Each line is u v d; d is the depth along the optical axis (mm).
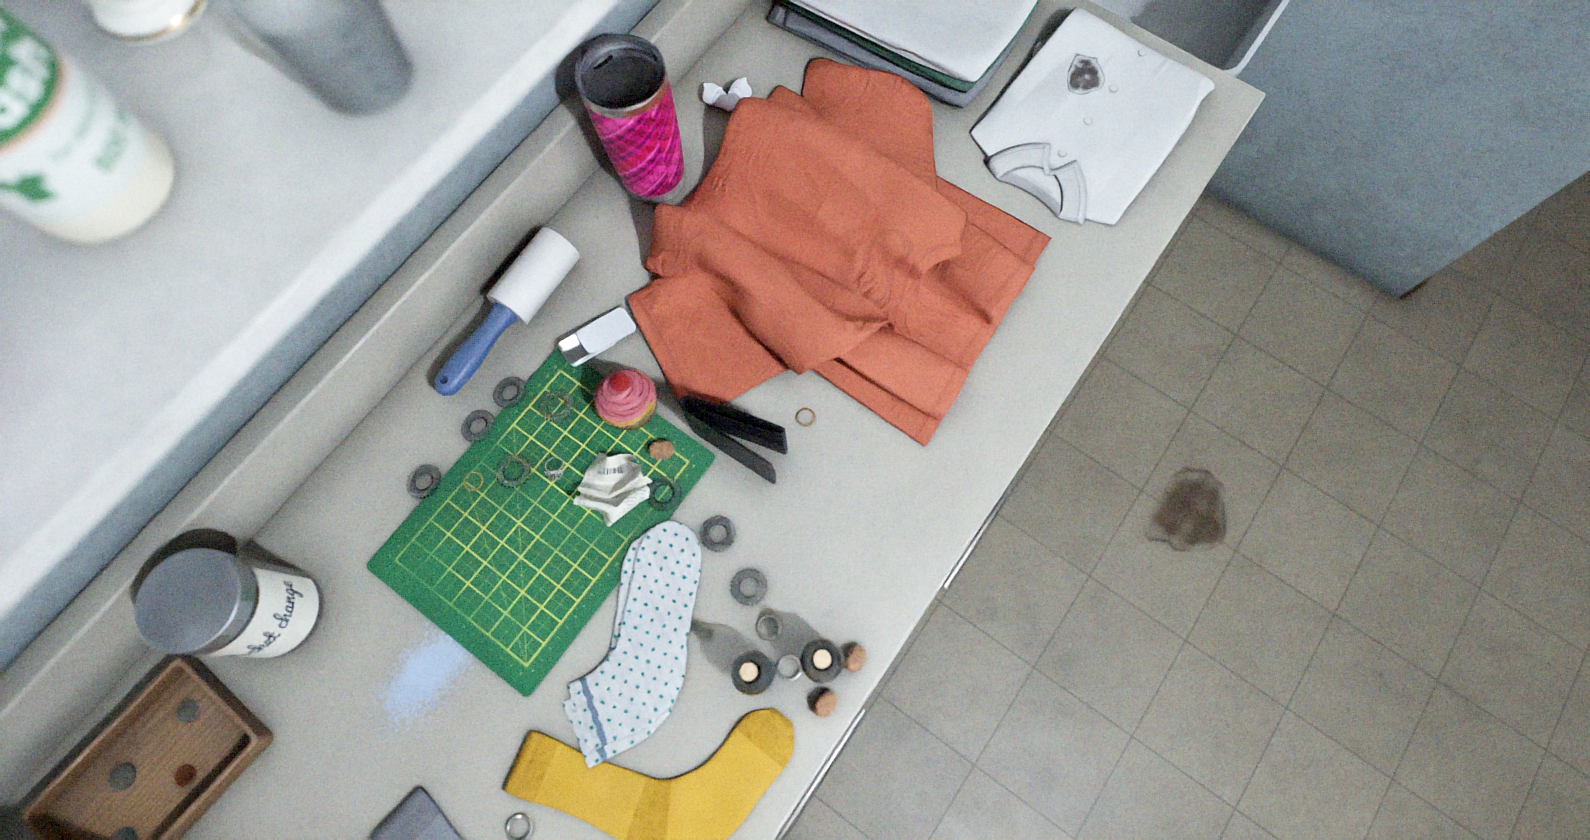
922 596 815
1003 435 866
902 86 961
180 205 411
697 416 786
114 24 436
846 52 998
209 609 686
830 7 950
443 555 823
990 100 998
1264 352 1881
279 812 753
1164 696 1650
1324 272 1945
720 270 846
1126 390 1852
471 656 796
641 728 771
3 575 356
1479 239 1678
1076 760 1613
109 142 374
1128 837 1571
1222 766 1610
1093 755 1616
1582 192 2015
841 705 783
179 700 779
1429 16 1400
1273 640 1684
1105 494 1778
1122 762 1612
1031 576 1723
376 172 417
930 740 1623
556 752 765
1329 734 1629
